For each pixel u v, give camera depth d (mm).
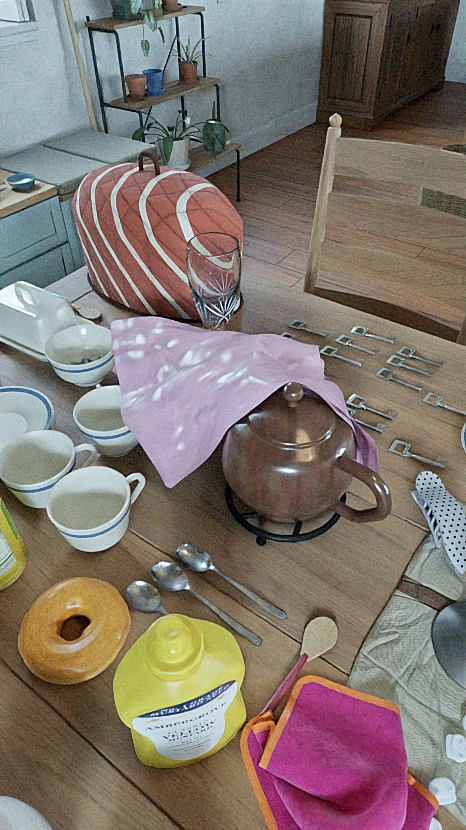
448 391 792
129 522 633
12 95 2294
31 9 2233
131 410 652
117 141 2399
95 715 483
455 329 1144
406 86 4359
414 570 580
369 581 573
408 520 629
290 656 518
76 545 575
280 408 544
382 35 3727
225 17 3117
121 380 703
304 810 413
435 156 1028
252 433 545
